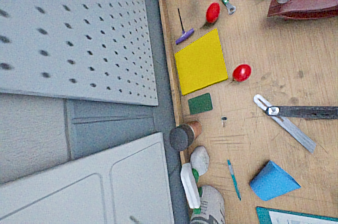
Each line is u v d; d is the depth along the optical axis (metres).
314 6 0.242
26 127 0.108
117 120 0.203
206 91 0.414
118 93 0.198
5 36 0.097
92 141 0.159
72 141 0.139
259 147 0.333
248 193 0.351
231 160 0.375
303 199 0.287
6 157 0.096
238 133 0.361
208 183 0.420
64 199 0.115
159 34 0.440
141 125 0.261
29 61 0.107
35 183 0.100
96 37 0.175
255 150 0.338
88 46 0.162
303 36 0.278
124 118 0.218
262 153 0.329
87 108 0.160
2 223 0.083
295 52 0.287
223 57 0.379
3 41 0.095
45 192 0.104
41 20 0.119
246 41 0.343
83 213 0.128
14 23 0.102
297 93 0.287
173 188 0.357
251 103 0.340
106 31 0.195
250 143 0.345
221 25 0.379
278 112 0.296
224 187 0.390
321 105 0.266
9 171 0.096
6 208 0.085
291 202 0.299
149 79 0.299
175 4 0.474
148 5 0.389
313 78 0.271
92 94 0.157
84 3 0.166
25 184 0.095
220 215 0.311
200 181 0.437
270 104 0.310
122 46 0.225
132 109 0.242
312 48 0.271
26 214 0.093
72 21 0.147
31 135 0.110
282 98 0.302
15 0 0.105
